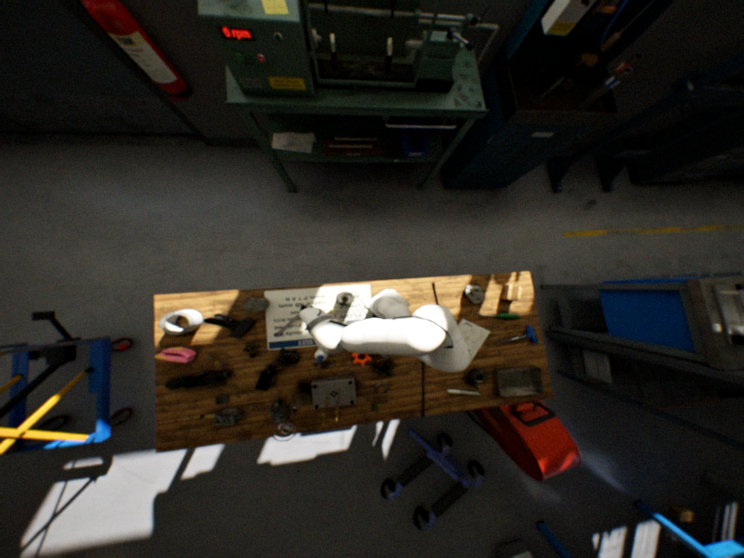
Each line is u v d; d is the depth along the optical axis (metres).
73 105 1.368
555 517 1.643
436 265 1.781
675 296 1.121
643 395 1.247
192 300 0.765
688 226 2.111
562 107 1.119
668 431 1.829
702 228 2.126
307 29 0.758
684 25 1.063
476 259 1.826
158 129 1.605
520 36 0.975
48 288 1.461
